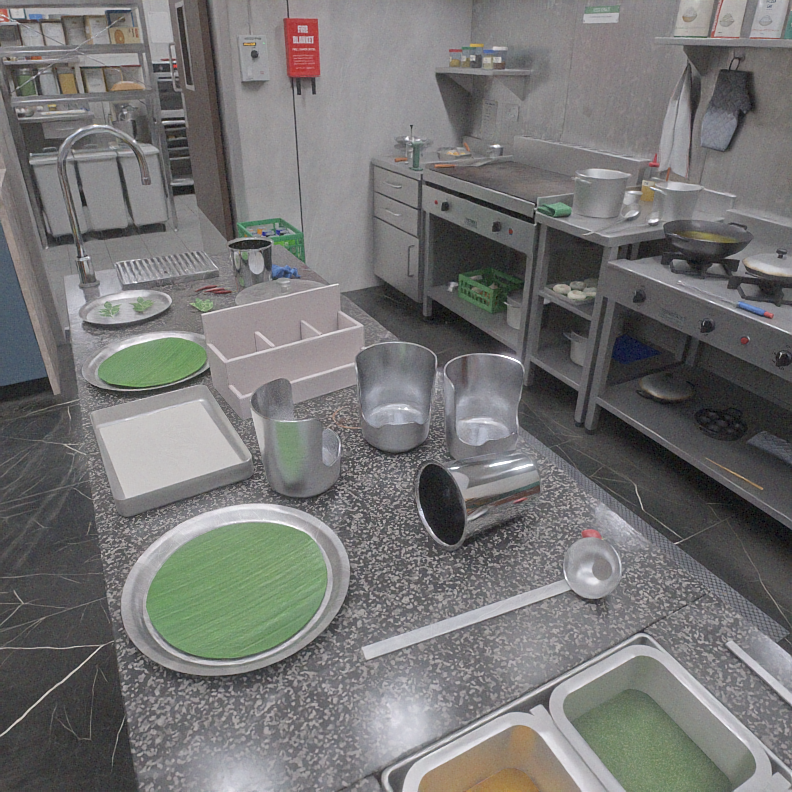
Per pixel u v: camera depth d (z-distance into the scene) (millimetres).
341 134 3630
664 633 679
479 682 628
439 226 3506
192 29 3330
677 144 2578
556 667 643
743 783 529
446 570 764
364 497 887
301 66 3305
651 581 746
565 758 553
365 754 563
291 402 916
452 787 576
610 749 612
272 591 727
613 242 2240
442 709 602
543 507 867
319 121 3535
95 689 1582
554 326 3143
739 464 2113
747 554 2009
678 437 2260
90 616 1789
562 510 862
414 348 994
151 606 697
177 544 793
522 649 663
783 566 1960
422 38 3590
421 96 3752
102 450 977
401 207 3577
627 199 2661
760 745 564
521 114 3474
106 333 1384
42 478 2360
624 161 2799
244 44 3130
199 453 970
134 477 916
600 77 2915
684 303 2013
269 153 3486
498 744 584
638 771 592
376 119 3687
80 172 4923
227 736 577
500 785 596
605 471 2408
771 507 1915
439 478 838
